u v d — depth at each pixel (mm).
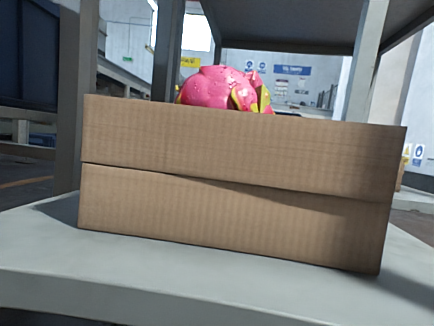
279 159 270
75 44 569
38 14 591
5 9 523
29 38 575
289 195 277
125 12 9991
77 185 617
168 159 284
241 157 274
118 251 261
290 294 222
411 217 1576
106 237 289
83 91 596
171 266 243
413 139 2453
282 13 1289
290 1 1180
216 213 286
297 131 265
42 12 600
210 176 280
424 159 2273
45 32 612
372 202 270
